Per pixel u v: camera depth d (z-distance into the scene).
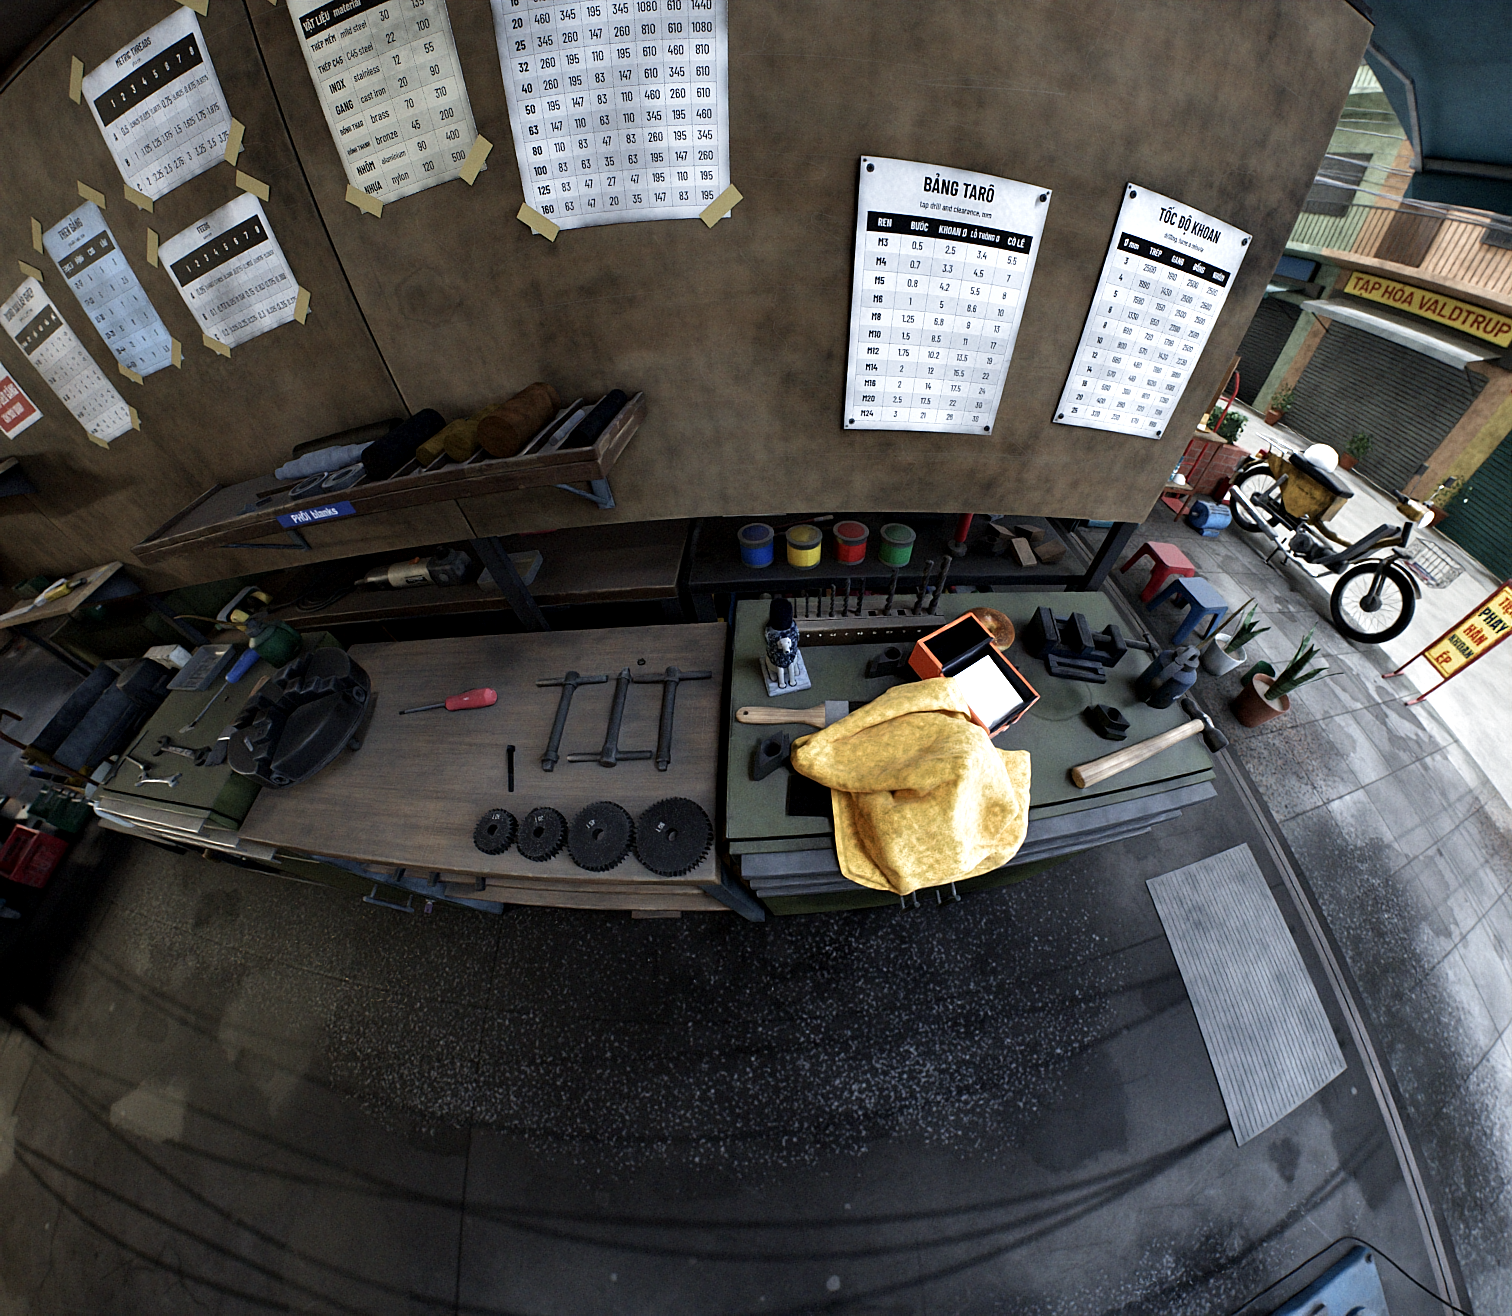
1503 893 0.856
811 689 0.607
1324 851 1.139
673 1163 0.666
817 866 0.454
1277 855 1.151
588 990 0.916
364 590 0.721
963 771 0.400
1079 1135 0.699
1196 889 1.105
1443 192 0.731
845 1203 0.628
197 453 0.332
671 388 0.449
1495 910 0.823
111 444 0.262
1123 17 0.175
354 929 0.887
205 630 0.744
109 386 0.216
